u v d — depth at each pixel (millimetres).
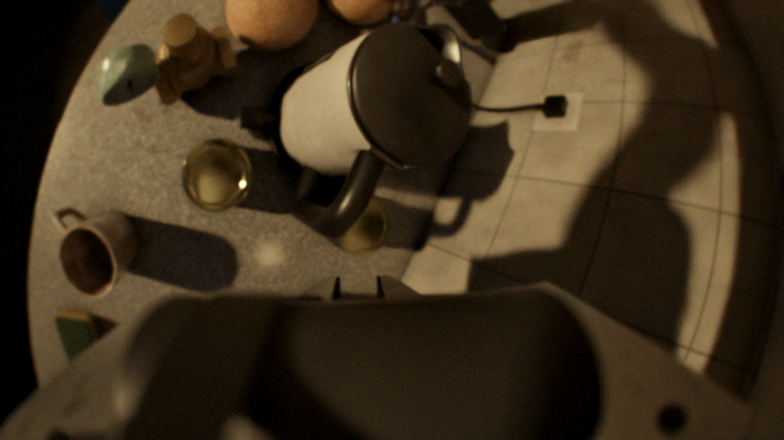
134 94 168
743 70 104
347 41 358
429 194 500
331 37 344
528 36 483
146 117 237
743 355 75
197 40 167
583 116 328
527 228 347
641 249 216
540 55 437
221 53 223
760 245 90
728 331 102
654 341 169
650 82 243
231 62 237
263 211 349
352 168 200
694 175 178
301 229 384
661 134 223
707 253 148
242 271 346
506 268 349
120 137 221
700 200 167
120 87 141
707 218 156
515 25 532
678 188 194
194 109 271
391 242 474
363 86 165
